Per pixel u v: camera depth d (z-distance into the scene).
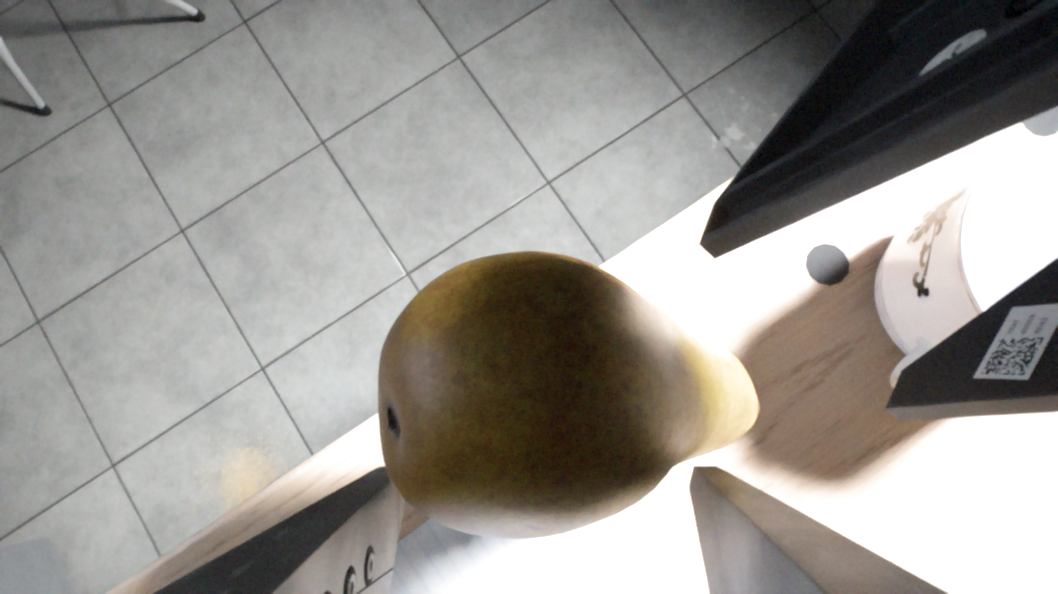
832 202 0.102
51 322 1.192
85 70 1.279
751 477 0.275
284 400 1.151
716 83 1.223
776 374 0.282
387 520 0.167
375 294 1.180
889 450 0.274
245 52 1.272
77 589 1.108
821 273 0.288
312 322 1.173
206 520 1.120
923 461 0.273
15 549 1.037
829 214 0.293
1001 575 0.264
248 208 1.216
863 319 0.284
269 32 1.278
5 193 1.240
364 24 1.273
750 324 0.286
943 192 0.293
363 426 0.285
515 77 1.241
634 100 1.223
